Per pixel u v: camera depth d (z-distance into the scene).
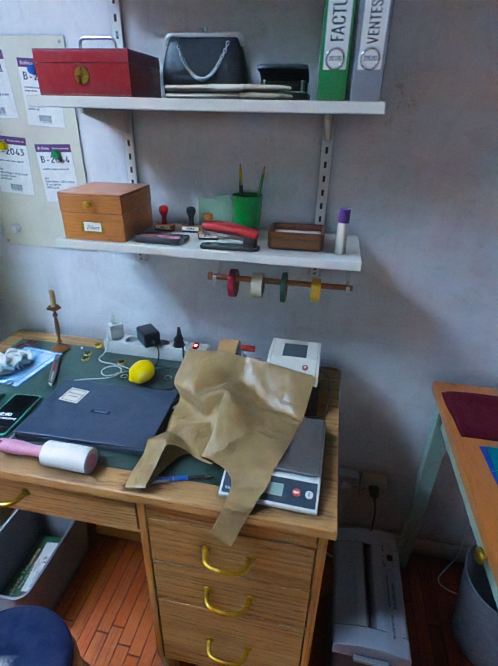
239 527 0.771
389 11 0.671
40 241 1.255
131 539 1.547
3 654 0.792
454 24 0.848
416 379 1.223
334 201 1.045
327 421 1.013
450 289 1.087
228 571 0.826
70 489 0.840
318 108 0.751
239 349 1.131
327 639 1.254
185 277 1.221
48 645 0.809
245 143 1.025
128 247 0.949
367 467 1.407
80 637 1.263
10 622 0.849
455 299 1.096
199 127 1.029
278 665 1.022
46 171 1.152
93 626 1.290
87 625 1.292
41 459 0.842
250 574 0.882
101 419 0.968
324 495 0.815
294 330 1.229
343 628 0.992
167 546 0.895
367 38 0.692
